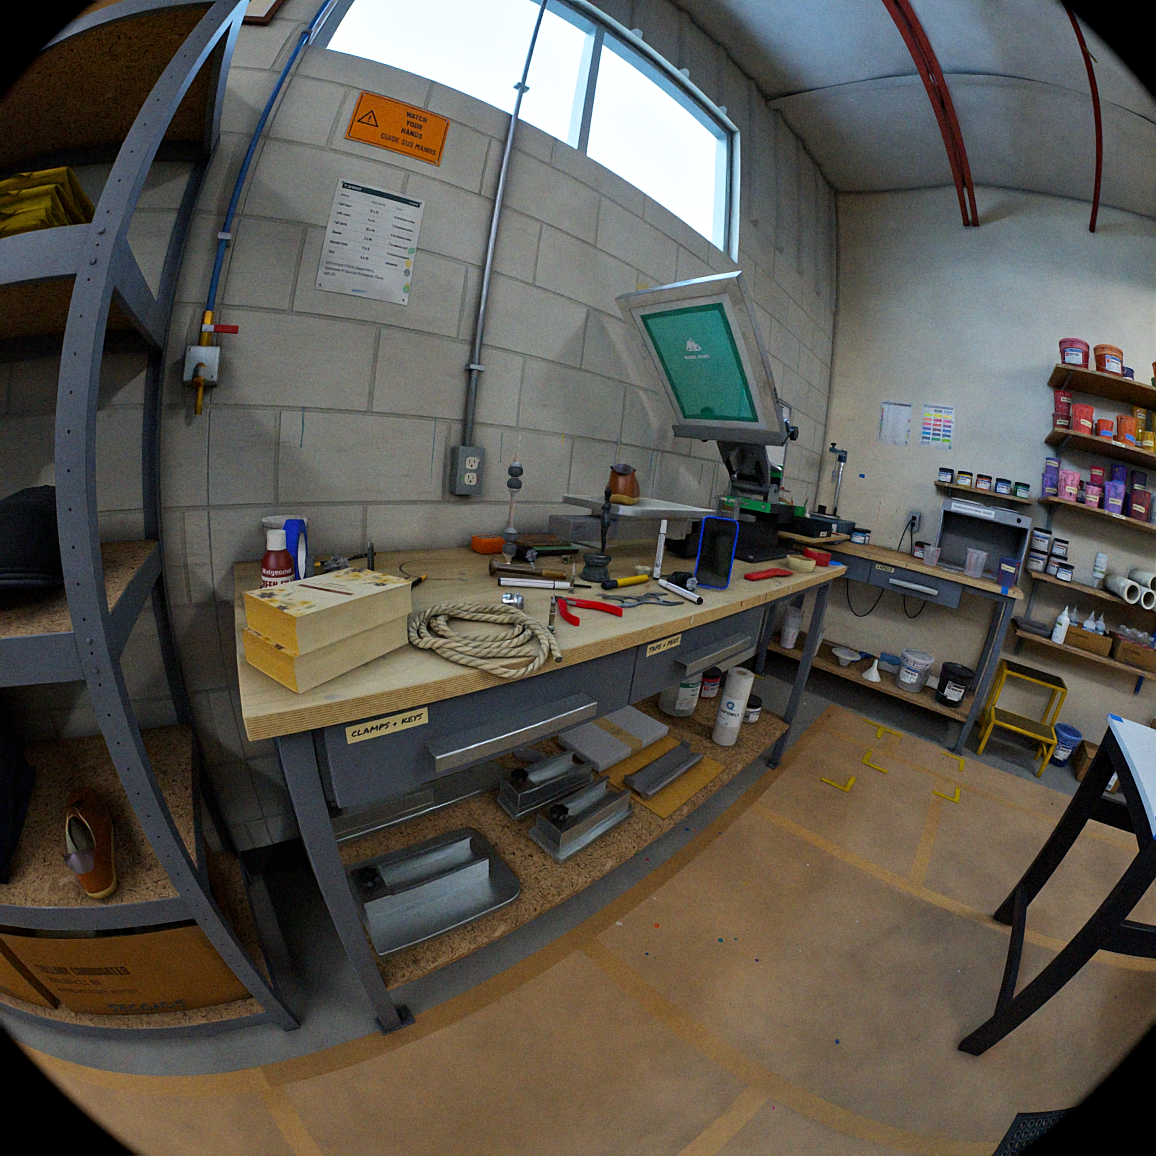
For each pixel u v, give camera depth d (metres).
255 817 0.876
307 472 0.842
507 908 0.796
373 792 0.463
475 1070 0.529
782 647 2.565
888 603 2.479
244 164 0.516
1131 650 1.121
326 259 0.733
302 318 0.745
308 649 0.399
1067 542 1.532
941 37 0.589
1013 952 0.505
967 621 2.090
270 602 0.404
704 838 1.299
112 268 0.233
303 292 0.728
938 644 2.231
